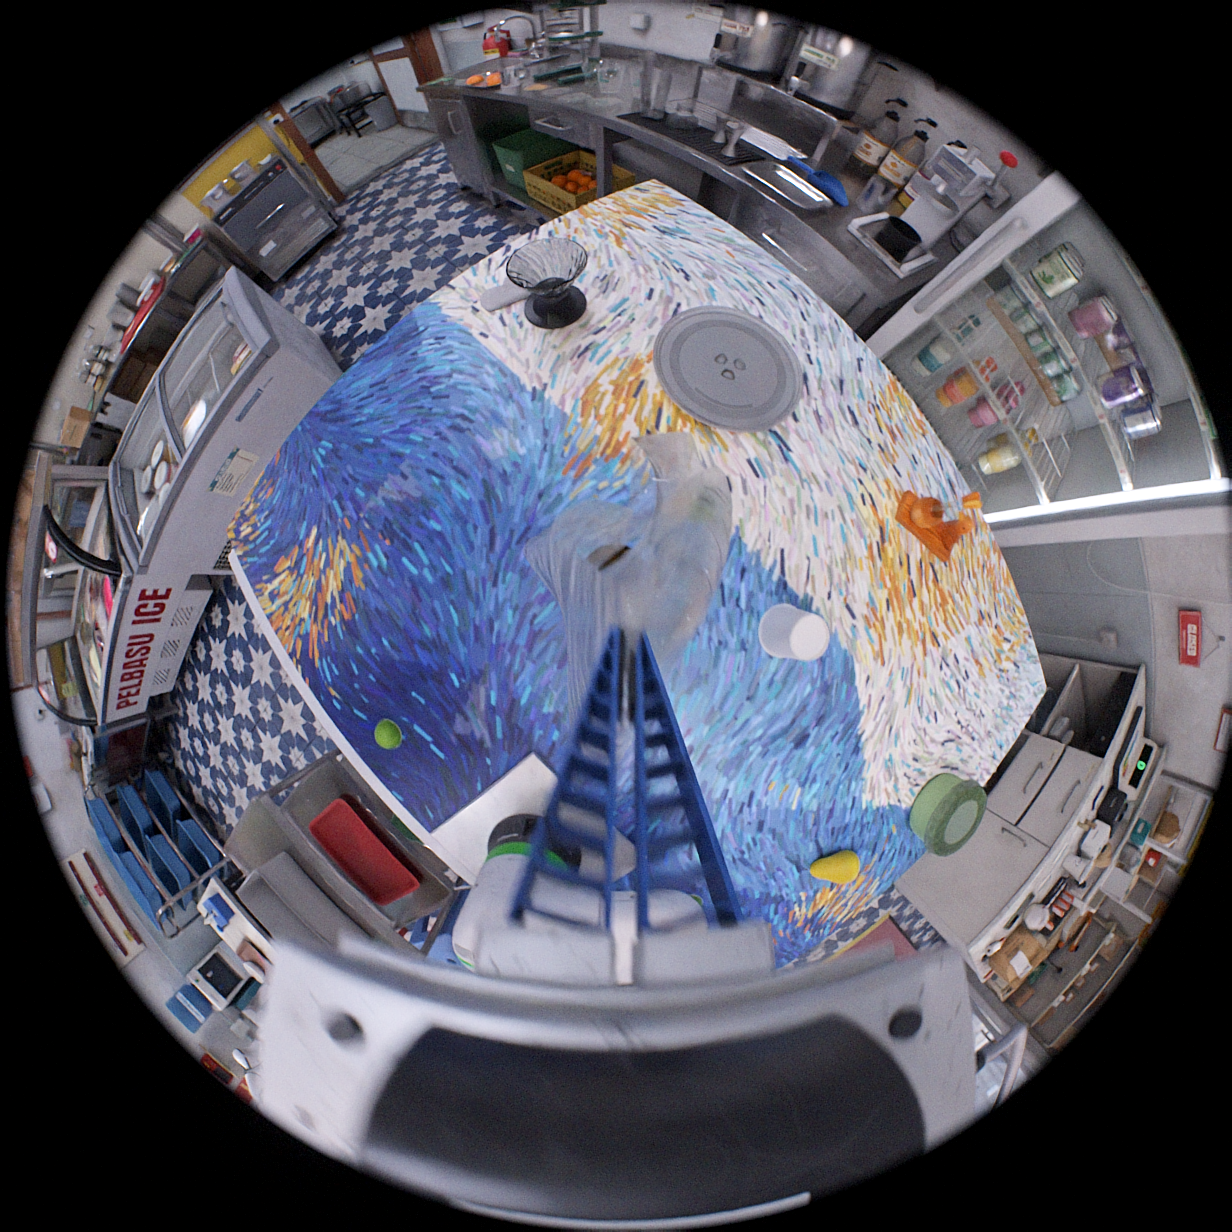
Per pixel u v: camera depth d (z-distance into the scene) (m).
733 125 0.385
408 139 1.145
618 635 0.130
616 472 0.551
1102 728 0.671
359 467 0.538
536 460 0.547
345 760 1.251
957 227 0.448
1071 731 0.892
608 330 0.537
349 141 1.078
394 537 0.547
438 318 0.525
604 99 0.451
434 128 1.098
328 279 1.251
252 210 0.594
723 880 0.069
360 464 0.537
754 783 0.583
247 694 1.372
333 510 0.540
